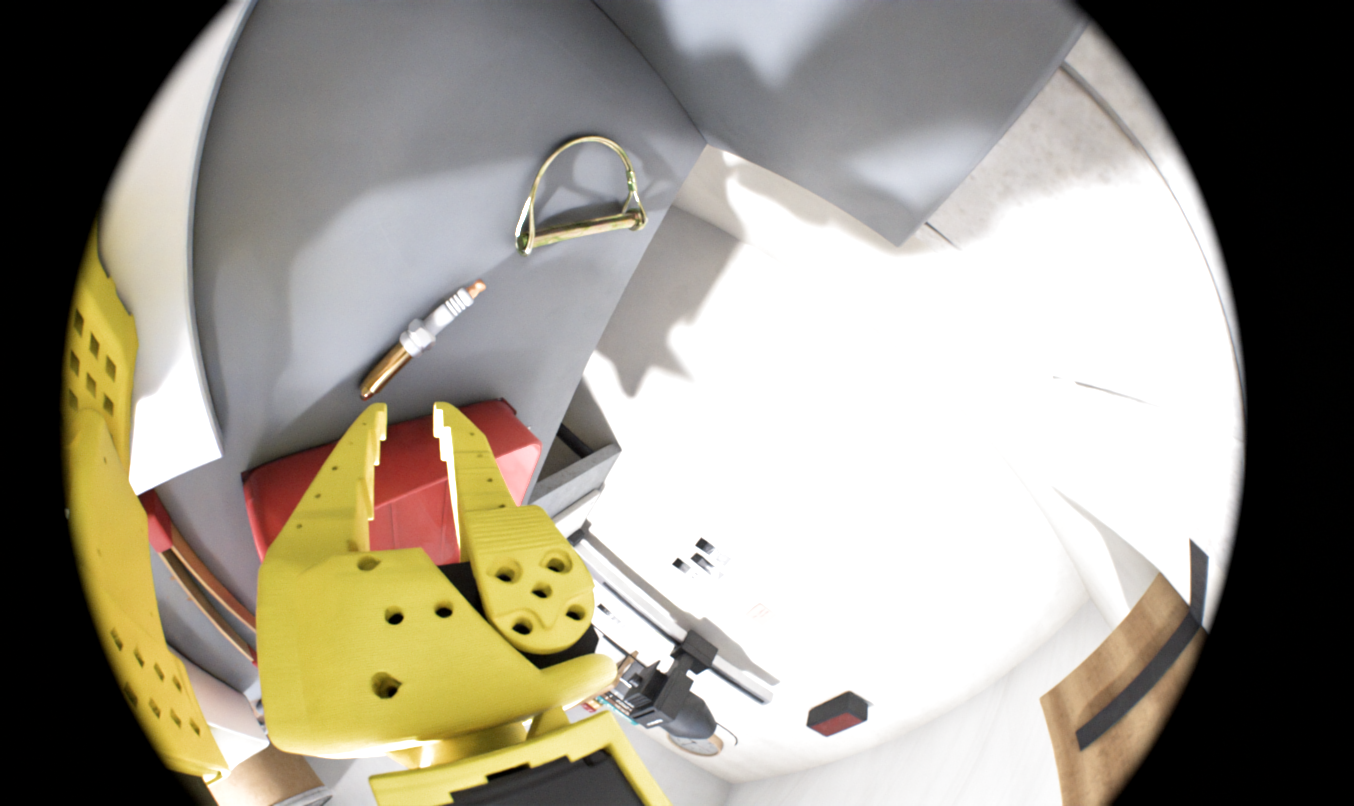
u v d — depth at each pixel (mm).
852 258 315
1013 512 519
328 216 64
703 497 911
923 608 674
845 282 440
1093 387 80
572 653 52
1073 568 397
